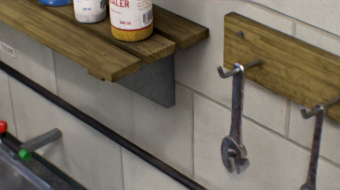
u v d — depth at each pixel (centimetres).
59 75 181.8
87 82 173.6
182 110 151.2
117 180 180.5
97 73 125.9
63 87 182.6
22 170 200.3
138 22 129.4
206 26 136.4
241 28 126.3
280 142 133.6
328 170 127.4
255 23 125.3
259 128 136.3
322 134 125.3
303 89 121.1
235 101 125.8
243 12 128.2
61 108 187.3
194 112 148.6
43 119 196.6
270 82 126.1
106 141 177.4
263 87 131.5
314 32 118.2
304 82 120.3
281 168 136.0
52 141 190.6
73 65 175.3
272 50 122.9
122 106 166.7
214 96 142.2
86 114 171.8
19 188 195.8
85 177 191.8
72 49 129.9
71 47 130.5
